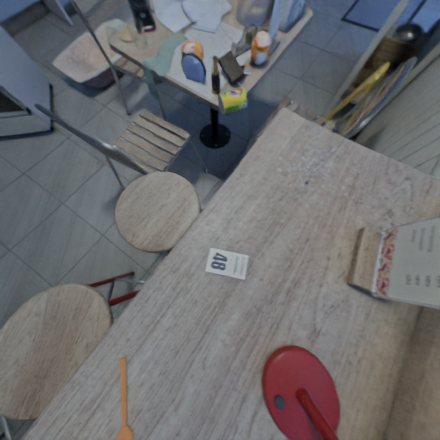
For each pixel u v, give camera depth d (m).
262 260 0.311
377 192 0.345
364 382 0.261
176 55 0.909
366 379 0.262
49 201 1.494
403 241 0.266
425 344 0.259
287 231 0.325
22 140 1.672
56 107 1.783
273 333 0.278
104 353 0.274
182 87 0.855
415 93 1.015
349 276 0.297
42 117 1.592
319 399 0.241
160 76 0.873
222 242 0.321
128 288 1.286
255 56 0.835
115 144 1.139
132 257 1.350
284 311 0.287
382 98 0.789
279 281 0.300
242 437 0.246
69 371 0.523
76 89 1.850
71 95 1.827
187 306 0.291
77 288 0.585
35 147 1.650
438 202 0.337
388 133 0.959
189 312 0.288
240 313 0.287
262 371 0.265
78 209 1.469
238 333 0.279
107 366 0.270
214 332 0.280
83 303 0.572
